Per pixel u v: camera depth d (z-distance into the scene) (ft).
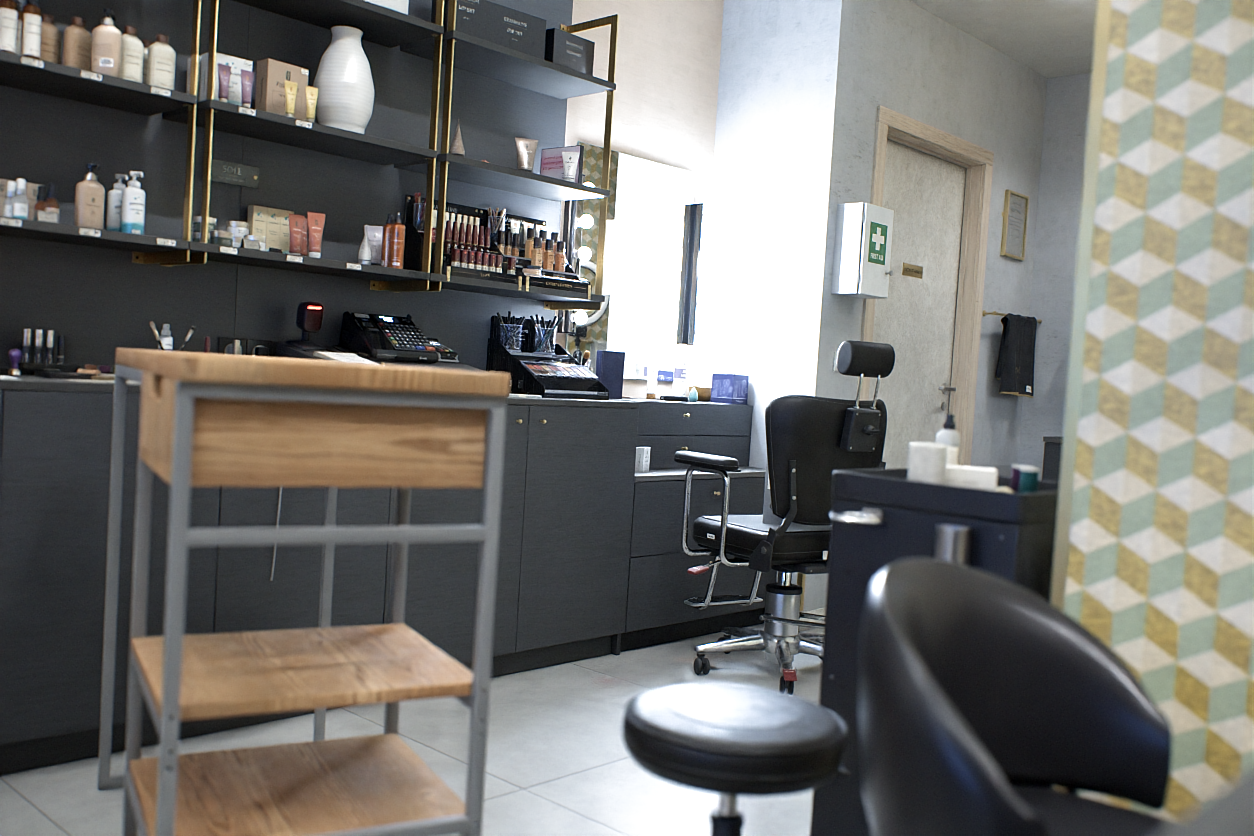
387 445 5.781
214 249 9.782
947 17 16.450
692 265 15.784
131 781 6.478
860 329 15.560
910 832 3.874
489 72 12.736
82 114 9.789
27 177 9.508
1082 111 18.835
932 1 15.817
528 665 12.248
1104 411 5.972
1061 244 19.054
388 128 12.046
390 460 5.793
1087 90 18.781
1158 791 4.824
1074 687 4.985
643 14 14.829
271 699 5.595
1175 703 5.715
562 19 13.721
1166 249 5.767
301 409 5.562
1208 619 5.614
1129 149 5.898
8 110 9.365
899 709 3.912
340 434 5.662
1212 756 5.595
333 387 5.515
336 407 5.643
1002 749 4.984
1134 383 5.869
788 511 11.844
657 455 14.177
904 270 16.781
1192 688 5.661
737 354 15.756
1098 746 4.951
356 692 5.798
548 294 12.647
